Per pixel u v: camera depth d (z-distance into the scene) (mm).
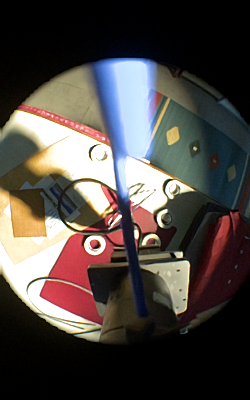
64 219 283
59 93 943
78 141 285
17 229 269
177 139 1072
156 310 77
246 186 1182
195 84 1059
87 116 983
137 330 52
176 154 1077
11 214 266
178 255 130
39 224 275
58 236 285
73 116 969
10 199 265
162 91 1043
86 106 977
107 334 66
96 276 122
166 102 1048
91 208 288
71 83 949
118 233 302
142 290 68
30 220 272
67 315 298
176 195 308
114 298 96
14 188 269
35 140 273
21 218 270
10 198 265
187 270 115
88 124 987
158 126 1048
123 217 66
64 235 286
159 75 1033
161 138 1056
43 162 274
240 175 1167
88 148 288
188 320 239
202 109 1095
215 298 257
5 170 267
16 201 267
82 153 286
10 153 266
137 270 70
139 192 306
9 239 271
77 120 975
